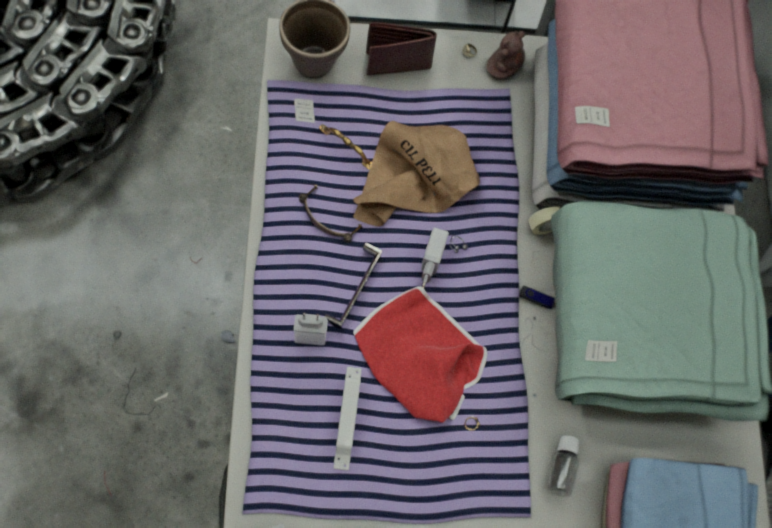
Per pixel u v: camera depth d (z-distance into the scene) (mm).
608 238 1448
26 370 2402
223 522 1508
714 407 1410
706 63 1488
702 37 1504
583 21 1510
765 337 1447
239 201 2611
